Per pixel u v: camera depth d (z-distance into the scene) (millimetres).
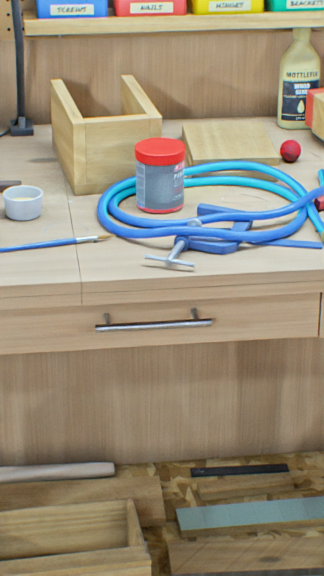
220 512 2522
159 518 2504
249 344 2616
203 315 1932
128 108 2186
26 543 2366
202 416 2677
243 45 2341
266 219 1945
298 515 2515
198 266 1835
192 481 2643
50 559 2195
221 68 2354
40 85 2324
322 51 2365
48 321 1902
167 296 1820
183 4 2161
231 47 2339
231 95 2379
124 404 2640
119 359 2592
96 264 1839
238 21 2175
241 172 2105
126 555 2205
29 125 2311
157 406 2652
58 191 2074
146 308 1914
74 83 2331
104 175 2054
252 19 2177
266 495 2602
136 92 2139
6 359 2559
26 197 2006
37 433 2643
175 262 1821
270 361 2640
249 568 2370
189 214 1997
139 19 2152
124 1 2148
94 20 2143
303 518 2507
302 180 2122
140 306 1911
